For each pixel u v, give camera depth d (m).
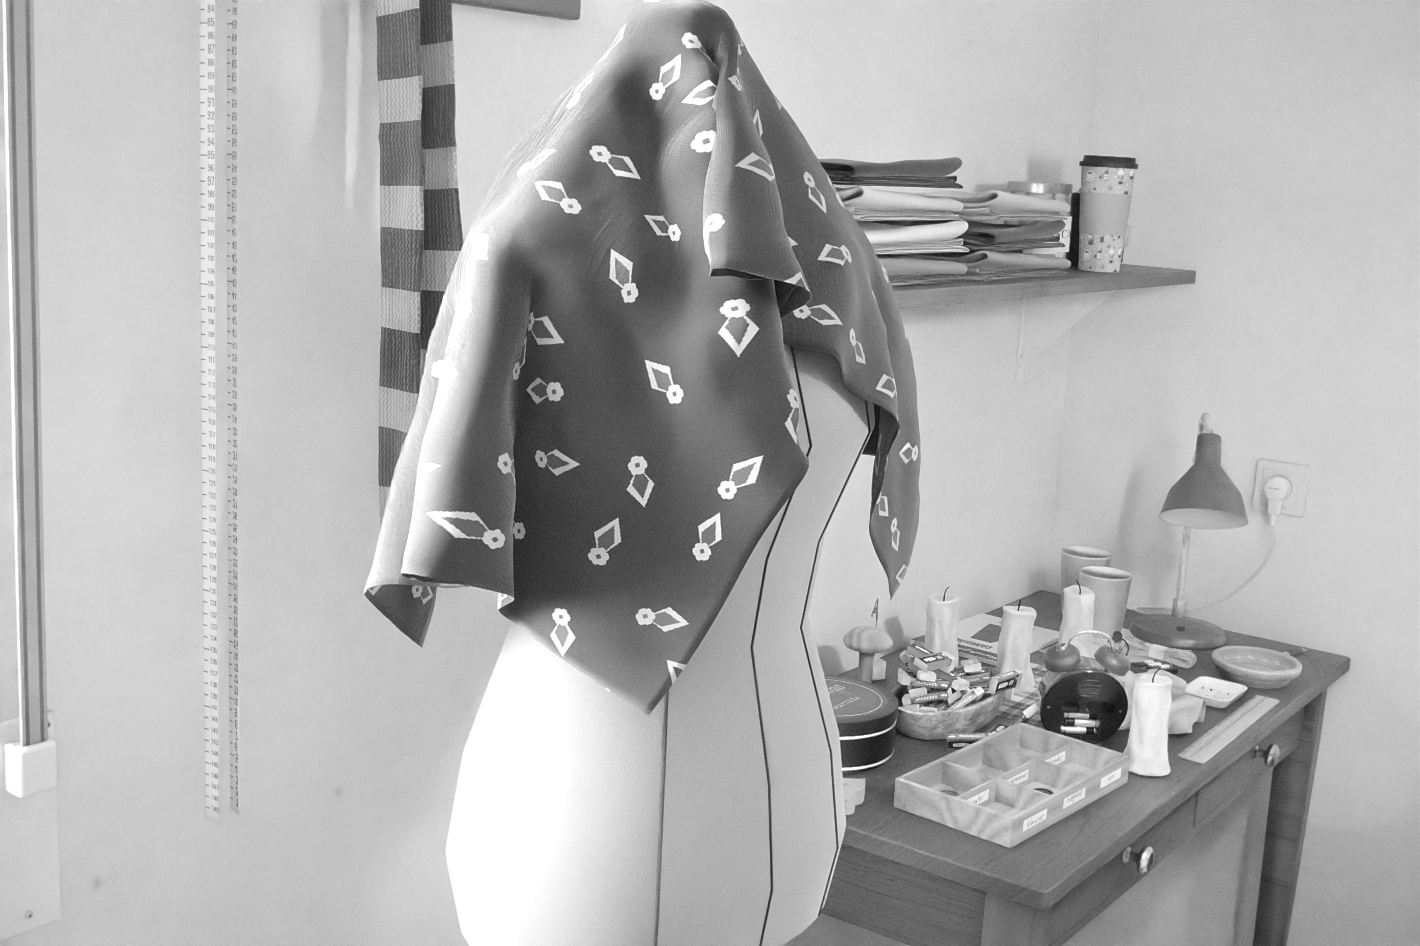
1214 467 2.311
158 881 1.393
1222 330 2.578
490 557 1.051
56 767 1.259
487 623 1.679
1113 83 2.633
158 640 1.354
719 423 1.077
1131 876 1.917
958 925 1.717
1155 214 2.620
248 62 1.334
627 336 1.085
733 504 1.085
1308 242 2.481
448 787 1.671
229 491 1.331
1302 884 2.612
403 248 1.414
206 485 1.310
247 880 1.473
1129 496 2.708
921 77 2.205
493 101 1.566
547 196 1.094
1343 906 2.576
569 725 1.164
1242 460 2.586
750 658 1.207
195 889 1.427
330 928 1.567
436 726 1.642
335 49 1.403
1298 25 2.448
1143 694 1.919
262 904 1.492
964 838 1.723
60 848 1.308
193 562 1.370
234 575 1.339
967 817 1.733
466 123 1.542
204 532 1.319
